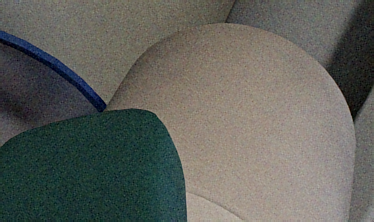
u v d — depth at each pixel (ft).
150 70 0.444
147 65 0.467
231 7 1.095
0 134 0.882
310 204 0.311
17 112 0.839
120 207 0.187
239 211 0.270
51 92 0.714
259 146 0.324
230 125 0.335
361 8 0.892
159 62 0.454
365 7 0.887
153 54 0.493
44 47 0.948
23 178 0.225
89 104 0.676
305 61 0.474
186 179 0.279
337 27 0.922
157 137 0.232
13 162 0.241
